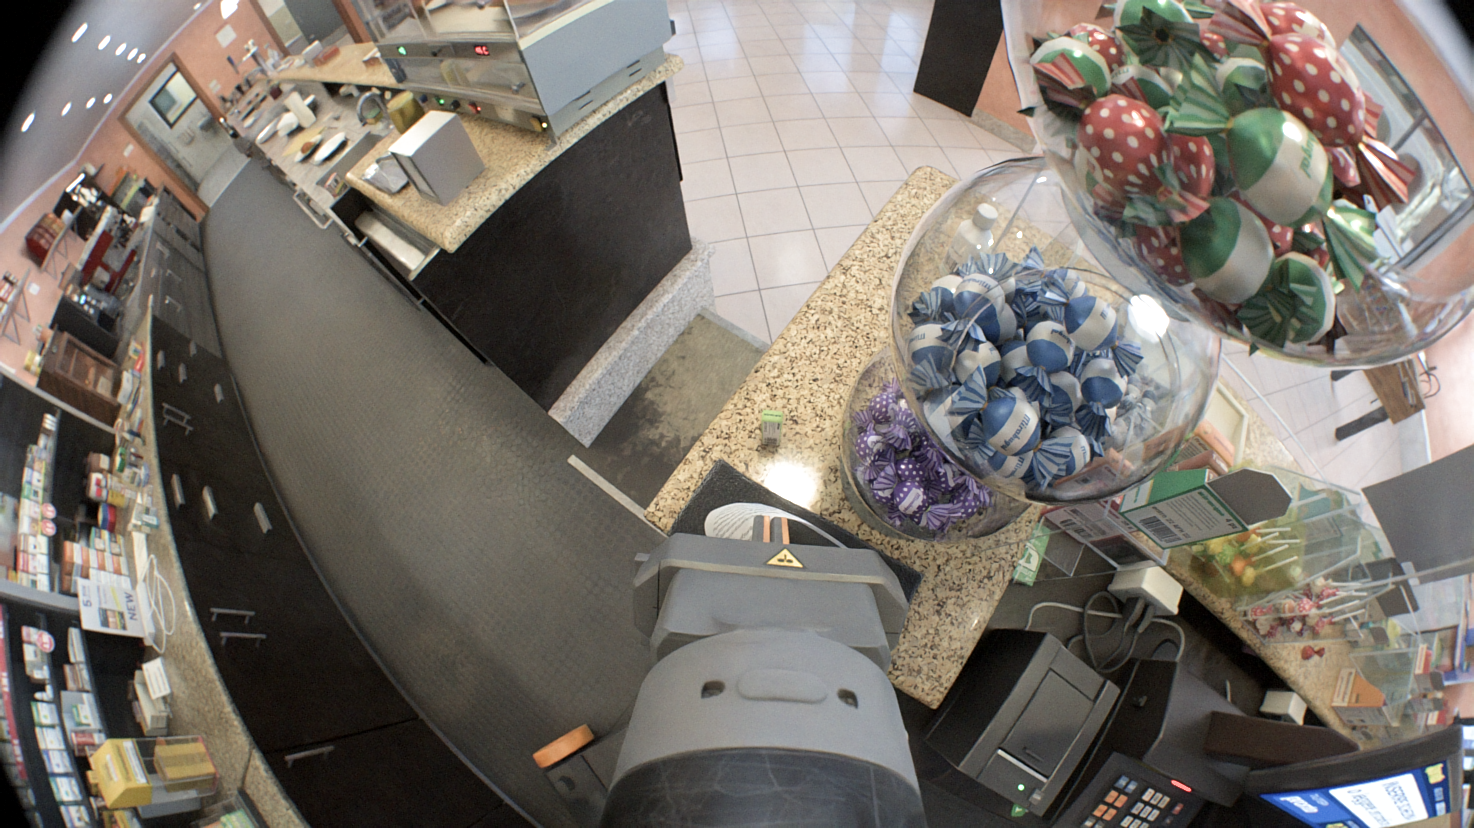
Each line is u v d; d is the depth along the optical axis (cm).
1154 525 22.9
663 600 19.1
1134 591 48.6
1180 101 6.4
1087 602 53.2
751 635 12.5
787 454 50.4
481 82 65.5
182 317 133.3
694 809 7.4
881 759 9.2
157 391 82.8
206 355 139.2
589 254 103.4
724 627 14.9
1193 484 18.2
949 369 28.4
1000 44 171.1
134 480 60.3
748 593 17.3
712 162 212.0
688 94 234.7
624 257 116.0
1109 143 8.2
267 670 70.1
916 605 45.4
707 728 9.5
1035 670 39.6
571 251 97.4
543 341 107.5
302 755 57.4
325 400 160.1
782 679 10.6
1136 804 38.4
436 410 157.0
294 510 144.1
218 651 57.1
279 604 94.2
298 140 114.4
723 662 11.6
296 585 109.6
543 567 139.7
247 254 204.8
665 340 157.5
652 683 12.4
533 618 134.7
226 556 83.1
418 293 117.1
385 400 159.0
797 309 183.2
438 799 86.1
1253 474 14.4
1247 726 29.3
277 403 160.9
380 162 71.8
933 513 37.4
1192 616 51.9
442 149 56.8
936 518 37.4
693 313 163.6
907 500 36.9
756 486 48.9
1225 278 7.5
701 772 8.3
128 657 40.6
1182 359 51.0
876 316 55.7
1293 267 6.8
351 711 88.4
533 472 149.3
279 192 227.2
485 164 67.7
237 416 141.9
